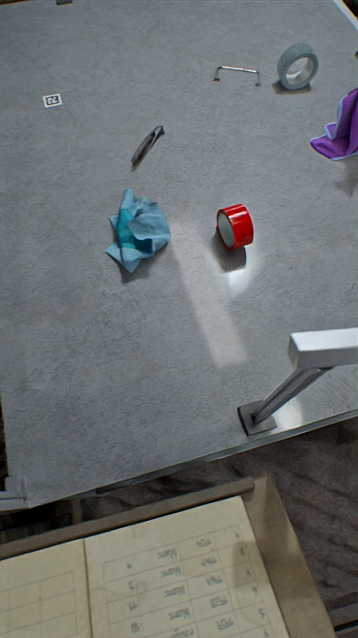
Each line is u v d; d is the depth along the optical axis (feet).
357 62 3.986
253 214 3.176
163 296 2.870
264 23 4.298
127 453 2.412
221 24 4.302
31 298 2.880
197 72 3.955
